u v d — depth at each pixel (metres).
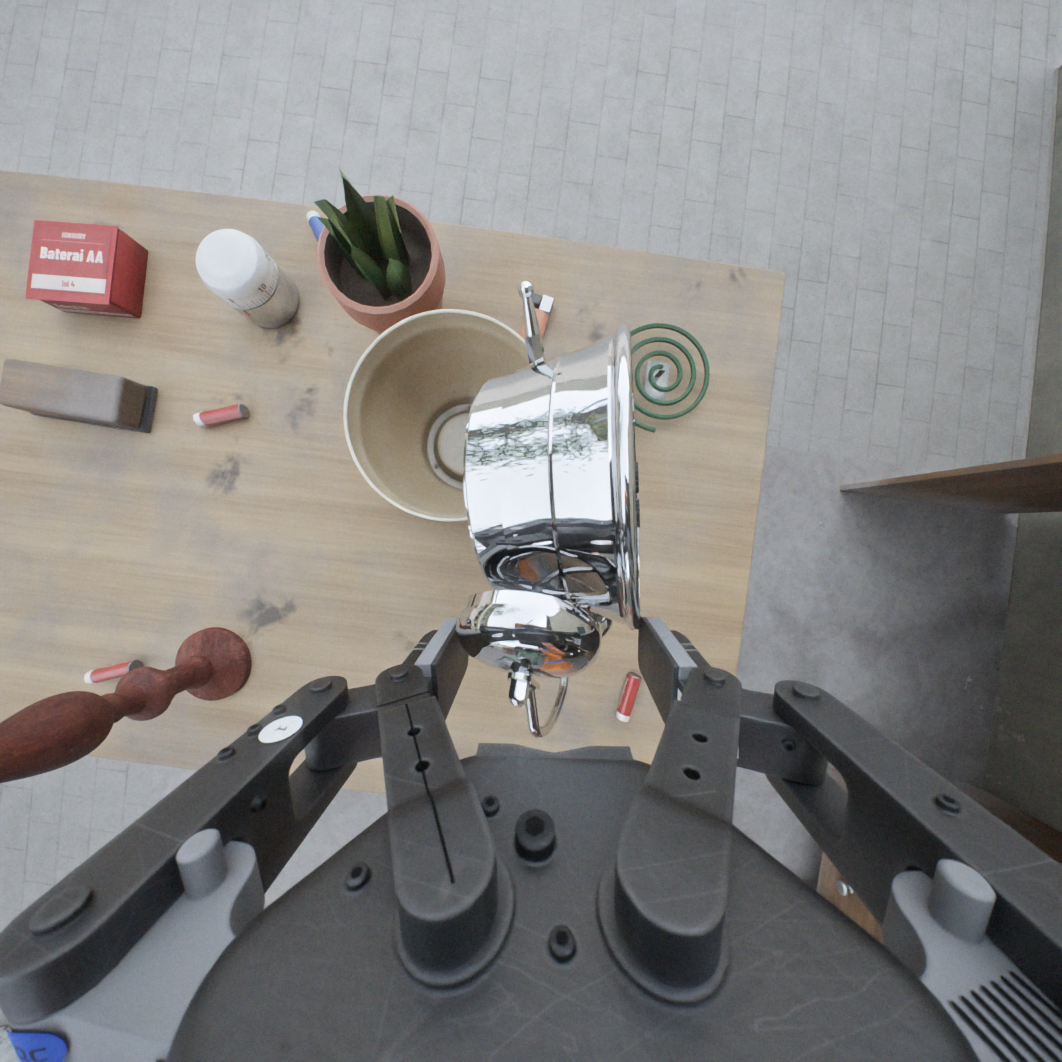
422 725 0.068
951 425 1.163
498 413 0.116
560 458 0.101
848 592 1.148
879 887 0.057
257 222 0.364
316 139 1.125
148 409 0.356
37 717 0.219
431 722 0.068
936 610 1.153
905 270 1.159
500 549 0.118
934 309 1.161
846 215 1.155
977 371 1.164
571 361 0.114
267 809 0.065
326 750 0.086
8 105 1.107
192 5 1.117
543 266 0.369
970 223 1.162
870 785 0.058
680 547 0.372
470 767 0.065
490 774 0.063
